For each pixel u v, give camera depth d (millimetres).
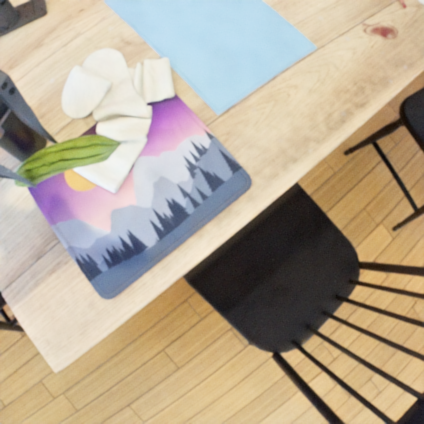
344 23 634
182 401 1183
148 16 625
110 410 1169
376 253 1301
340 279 837
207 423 1166
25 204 549
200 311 1253
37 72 601
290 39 617
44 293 521
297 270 841
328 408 502
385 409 1169
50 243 537
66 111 581
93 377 1194
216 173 561
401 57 622
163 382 1198
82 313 516
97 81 572
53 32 622
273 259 845
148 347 1223
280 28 623
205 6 632
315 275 838
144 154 566
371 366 524
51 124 579
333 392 1190
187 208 549
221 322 1246
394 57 621
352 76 606
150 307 1253
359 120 587
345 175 1362
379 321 1246
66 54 609
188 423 1165
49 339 506
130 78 590
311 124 583
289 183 561
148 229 542
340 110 590
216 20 624
